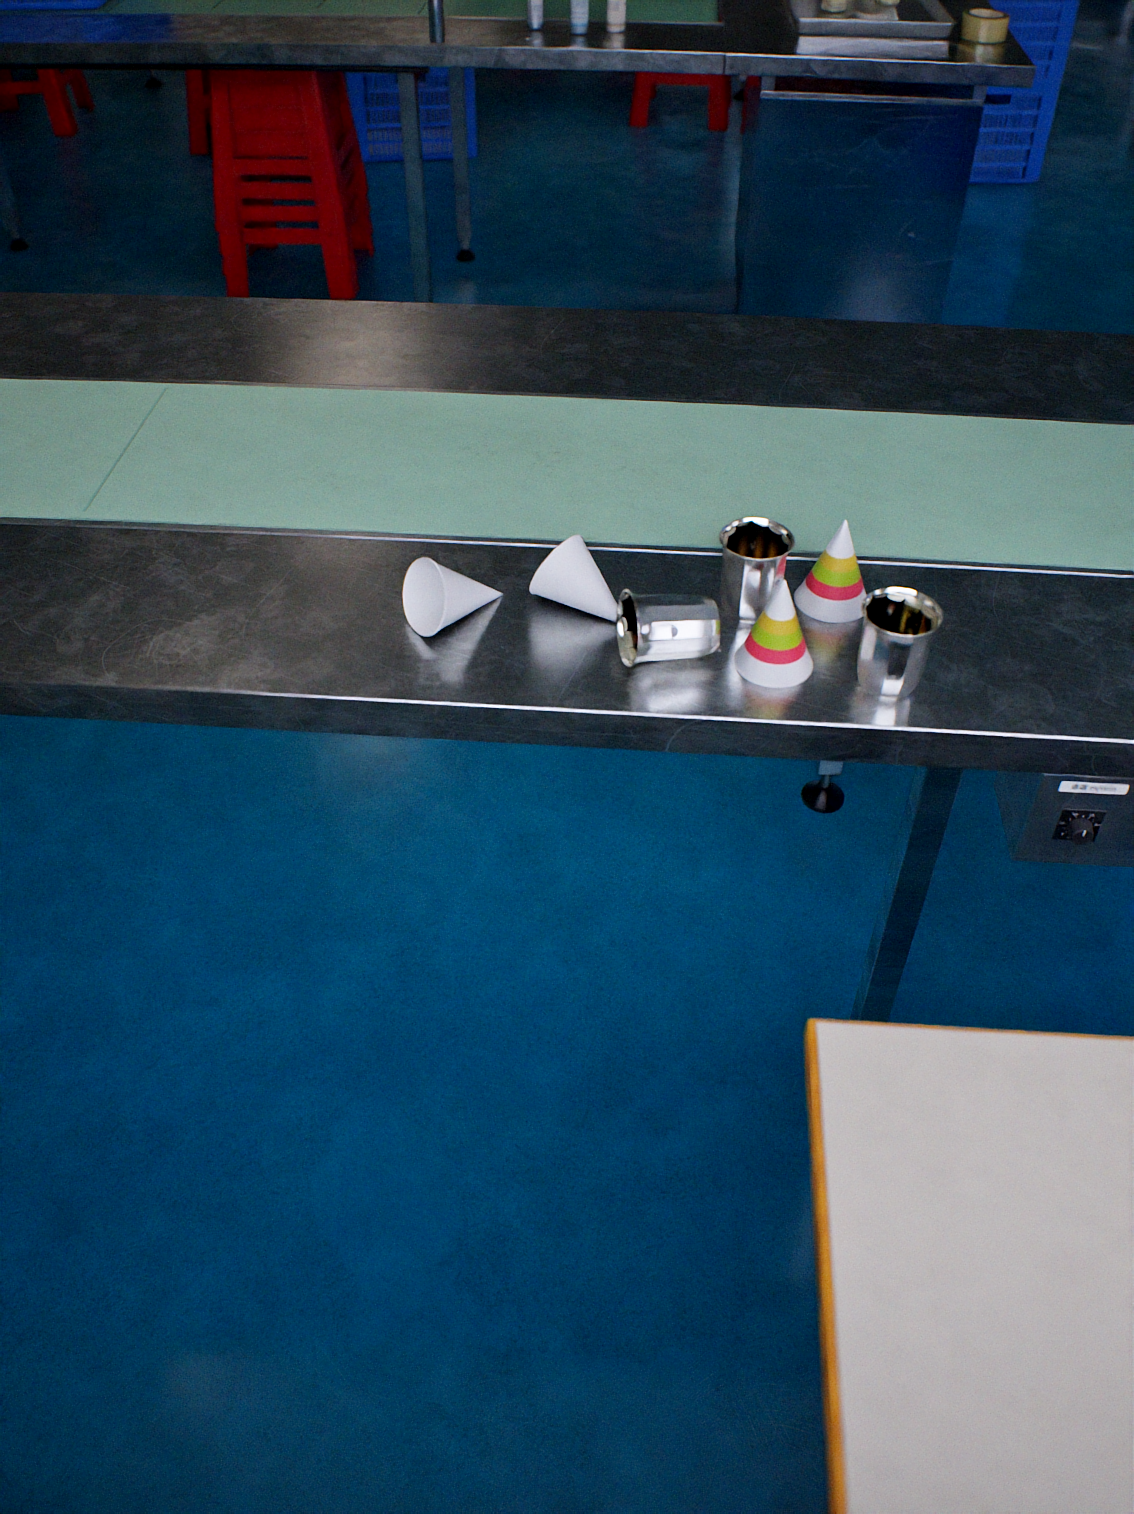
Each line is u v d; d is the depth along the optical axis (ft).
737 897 6.395
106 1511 4.318
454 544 4.204
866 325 5.457
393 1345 4.760
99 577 4.061
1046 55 13.123
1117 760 3.573
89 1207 5.151
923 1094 2.698
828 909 6.341
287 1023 5.825
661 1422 4.562
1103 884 6.467
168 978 6.004
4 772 7.021
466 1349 4.752
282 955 6.110
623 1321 4.834
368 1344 4.761
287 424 4.777
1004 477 4.531
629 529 4.263
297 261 12.248
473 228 12.878
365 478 4.493
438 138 14.260
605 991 5.970
